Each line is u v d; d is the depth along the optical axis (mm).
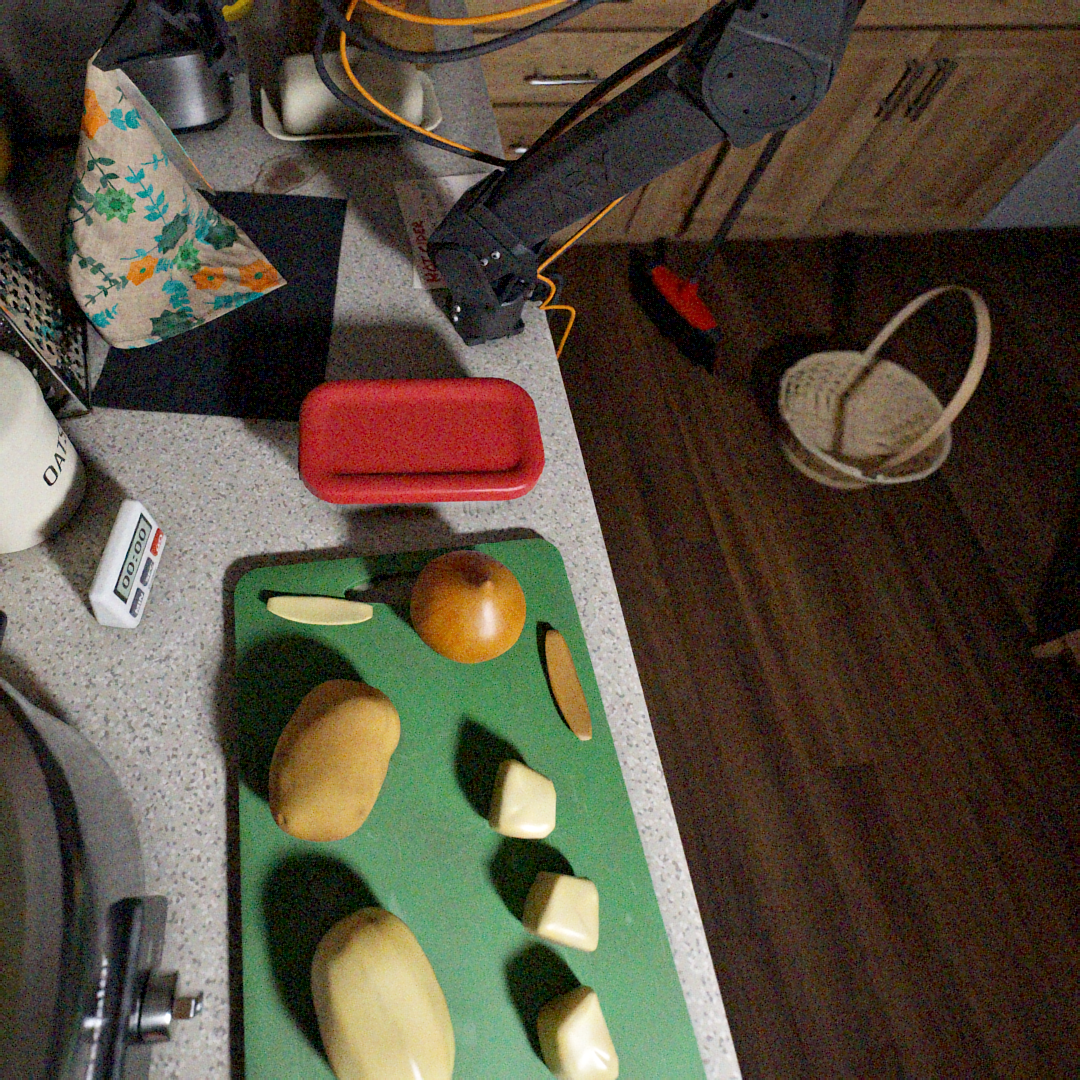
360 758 444
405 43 933
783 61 378
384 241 764
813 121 1611
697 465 1654
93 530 578
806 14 357
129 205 615
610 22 1382
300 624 533
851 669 1419
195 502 595
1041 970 1171
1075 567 1553
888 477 1491
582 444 1673
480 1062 406
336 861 455
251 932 434
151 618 542
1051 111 1644
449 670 520
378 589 561
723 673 1406
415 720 501
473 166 834
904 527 1589
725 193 1771
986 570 1542
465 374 674
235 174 811
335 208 786
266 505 595
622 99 484
